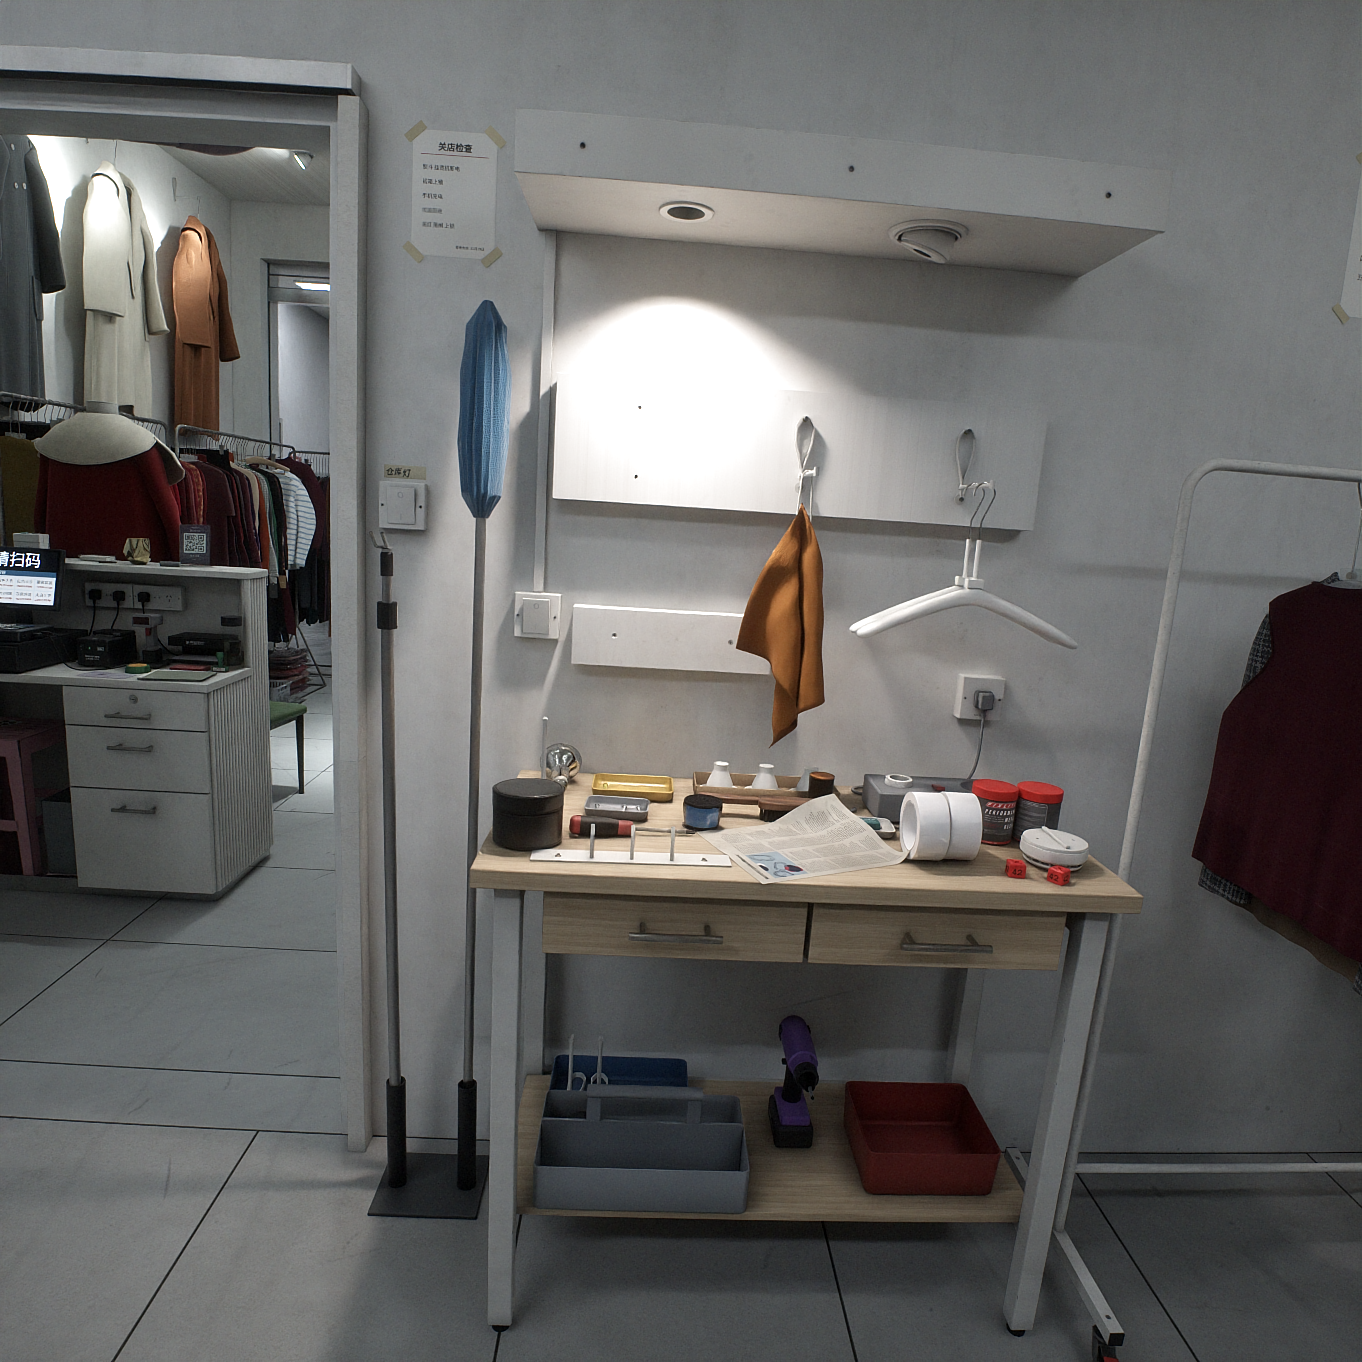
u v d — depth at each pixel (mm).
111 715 2644
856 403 1566
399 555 1633
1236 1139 1964
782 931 1294
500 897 1274
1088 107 1531
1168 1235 1717
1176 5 1503
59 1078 1960
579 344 1574
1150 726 1409
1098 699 1745
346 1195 1695
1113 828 1800
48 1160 1715
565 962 1806
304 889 3028
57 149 4019
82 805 2738
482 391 1465
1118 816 1796
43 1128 1801
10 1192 1625
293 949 2620
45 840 2850
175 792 2747
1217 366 1628
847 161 1274
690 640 1642
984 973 1774
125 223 4179
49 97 1456
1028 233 1379
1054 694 1739
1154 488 1668
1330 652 1409
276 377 6171
